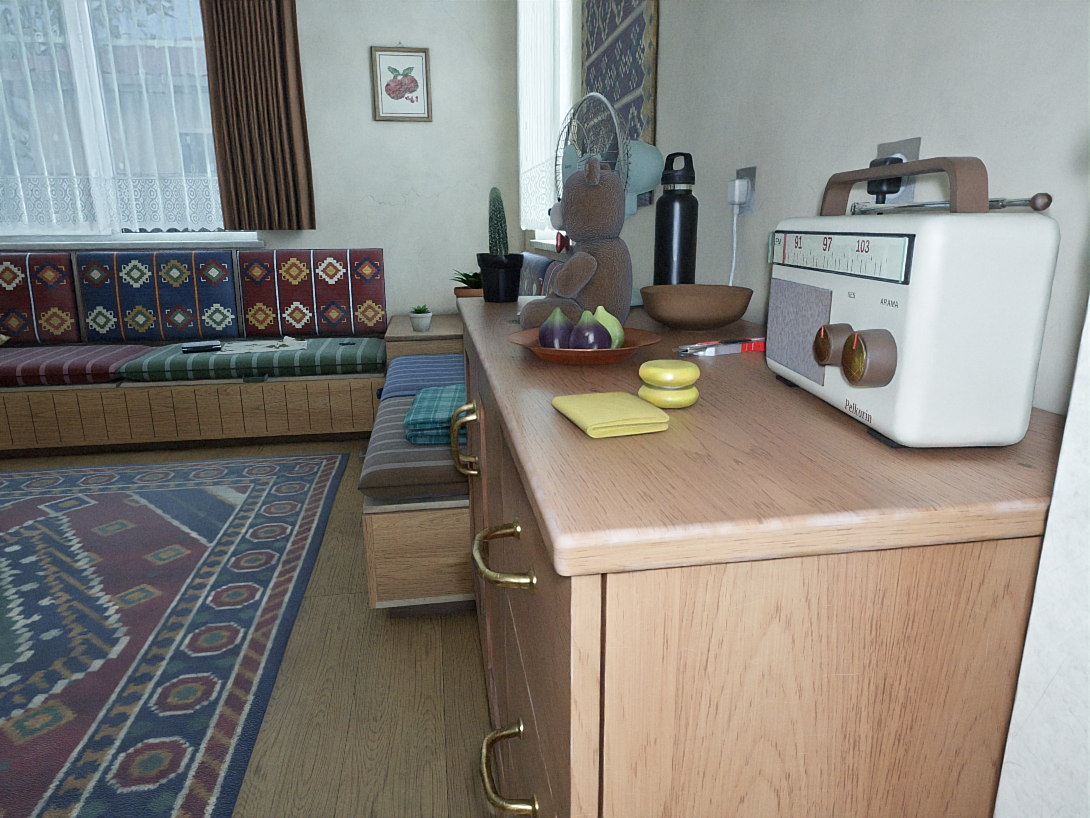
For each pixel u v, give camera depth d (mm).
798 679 438
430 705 1488
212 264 3516
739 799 454
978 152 689
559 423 584
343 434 3321
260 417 3193
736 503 415
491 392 736
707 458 495
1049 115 609
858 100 873
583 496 428
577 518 396
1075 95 584
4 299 3387
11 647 1693
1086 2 570
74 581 2007
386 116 3617
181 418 3137
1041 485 441
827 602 427
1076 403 342
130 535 2300
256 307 3580
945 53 725
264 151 3480
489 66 3652
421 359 3038
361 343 3472
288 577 2022
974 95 690
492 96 3690
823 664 438
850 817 474
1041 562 366
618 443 530
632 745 430
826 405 636
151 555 2158
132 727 1421
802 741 451
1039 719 372
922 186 768
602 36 2024
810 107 981
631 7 1739
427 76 3597
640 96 1695
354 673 1596
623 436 547
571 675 413
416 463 1742
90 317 3467
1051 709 365
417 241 3807
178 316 3524
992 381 478
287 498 2606
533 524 546
